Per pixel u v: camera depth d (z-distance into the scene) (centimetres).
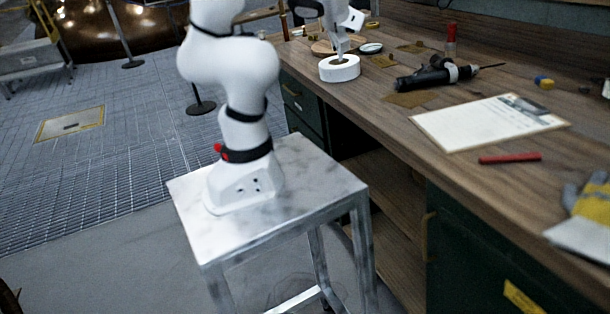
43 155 353.5
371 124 119.1
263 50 81.4
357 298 173.5
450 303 114.3
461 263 101.7
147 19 590.7
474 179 88.7
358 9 444.1
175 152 319.3
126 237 235.6
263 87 85.0
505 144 98.2
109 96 458.1
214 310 180.7
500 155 92.0
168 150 321.5
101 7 592.2
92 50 591.0
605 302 64.2
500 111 110.8
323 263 156.1
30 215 275.7
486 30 155.1
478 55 148.9
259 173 98.0
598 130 97.0
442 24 176.4
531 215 77.1
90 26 584.8
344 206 98.4
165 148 328.0
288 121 219.3
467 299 105.0
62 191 293.2
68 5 611.5
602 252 65.4
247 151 95.3
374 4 226.7
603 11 118.3
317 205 95.5
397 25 199.5
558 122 101.6
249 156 95.7
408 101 126.2
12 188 312.0
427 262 119.5
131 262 216.7
